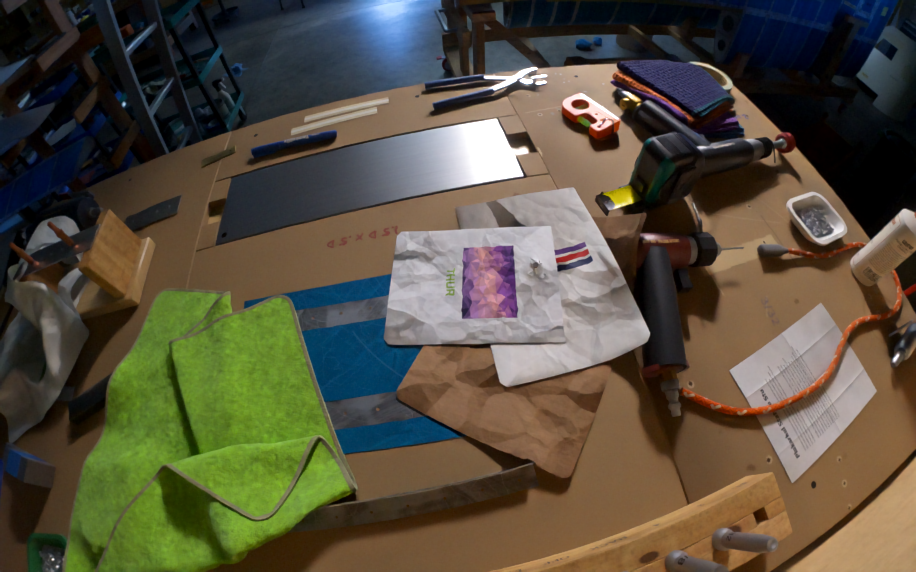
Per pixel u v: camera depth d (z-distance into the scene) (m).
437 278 0.370
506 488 0.267
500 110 0.521
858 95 2.355
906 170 1.269
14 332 0.345
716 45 1.745
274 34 3.002
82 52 1.045
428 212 0.419
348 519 0.256
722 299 0.344
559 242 0.384
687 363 0.284
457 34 1.575
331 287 0.371
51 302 0.300
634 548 0.206
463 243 0.391
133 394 0.303
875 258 0.310
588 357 0.319
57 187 1.212
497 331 0.335
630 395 0.301
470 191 0.434
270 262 0.393
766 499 0.209
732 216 0.402
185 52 1.372
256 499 0.245
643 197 0.396
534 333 0.333
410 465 0.280
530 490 0.265
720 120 0.483
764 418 0.275
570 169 0.449
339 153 0.487
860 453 0.240
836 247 0.371
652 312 0.309
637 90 0.498
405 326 0.344
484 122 0.506
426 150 0.478
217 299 0.355
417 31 2.689
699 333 0.326
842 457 0.242
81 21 2.310
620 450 0.277
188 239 0.421
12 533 0.198
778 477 0.246
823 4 1.371
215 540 0.234
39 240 0.329
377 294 0.365
